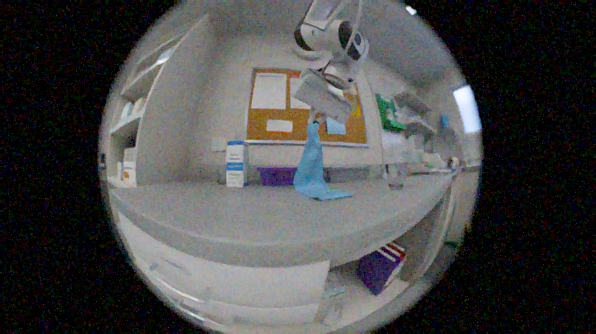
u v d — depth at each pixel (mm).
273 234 117
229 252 92
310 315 94
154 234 73
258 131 689
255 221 149
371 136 816
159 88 273
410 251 372
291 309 93
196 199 212
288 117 720
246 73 715
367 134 791
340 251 108
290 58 774
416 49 451
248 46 735
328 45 186
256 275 95
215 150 646
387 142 835
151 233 71
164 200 153
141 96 354
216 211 167
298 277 102
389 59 859
